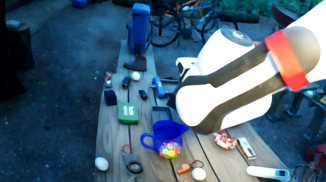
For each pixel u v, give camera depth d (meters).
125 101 0.717
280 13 5.145
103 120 0.546
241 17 6.763
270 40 0.251
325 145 1.567
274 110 2.137
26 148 0.478
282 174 0.539
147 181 0.390
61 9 2.957
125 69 1.477
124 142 0.501
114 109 0.635
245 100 0.249
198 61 0.407
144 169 0.431
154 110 0.738
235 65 0.266
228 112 0.262
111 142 0.469
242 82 0.255
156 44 3.178
